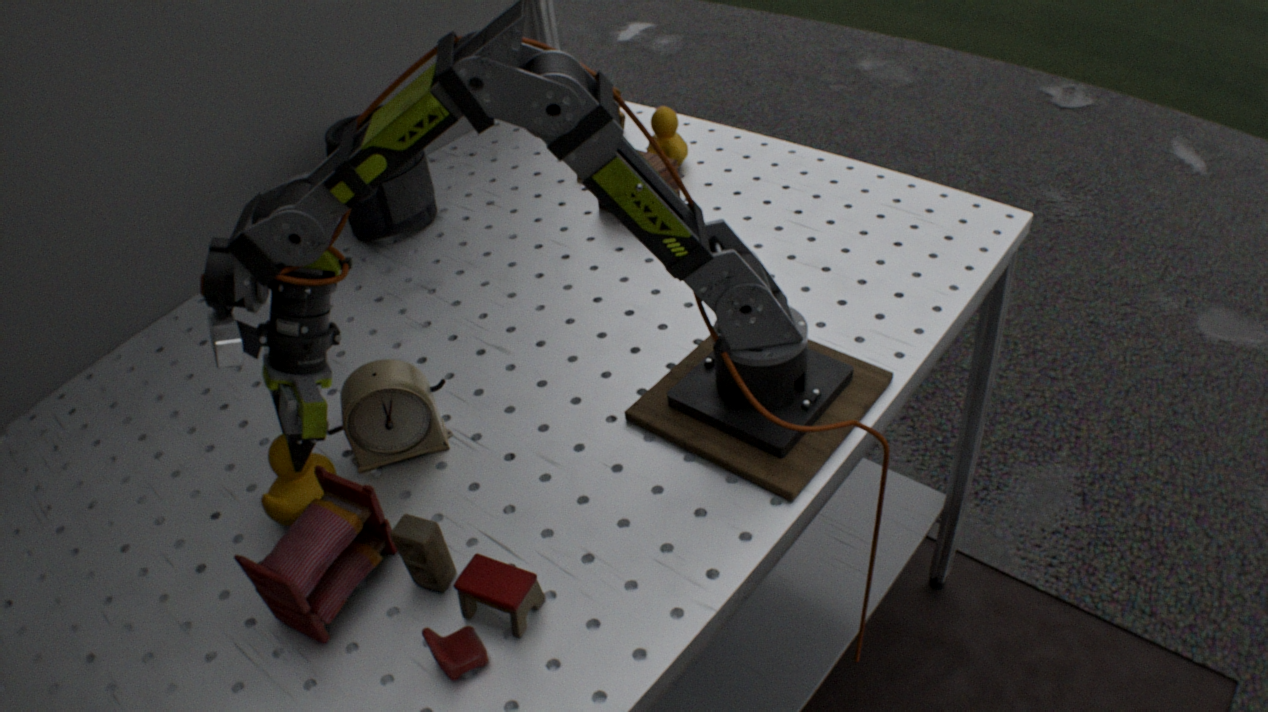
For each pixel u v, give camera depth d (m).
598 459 0.897
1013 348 2.205
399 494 0.886
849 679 1.561
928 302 1.038
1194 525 1.692
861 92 3.489
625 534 0.819
